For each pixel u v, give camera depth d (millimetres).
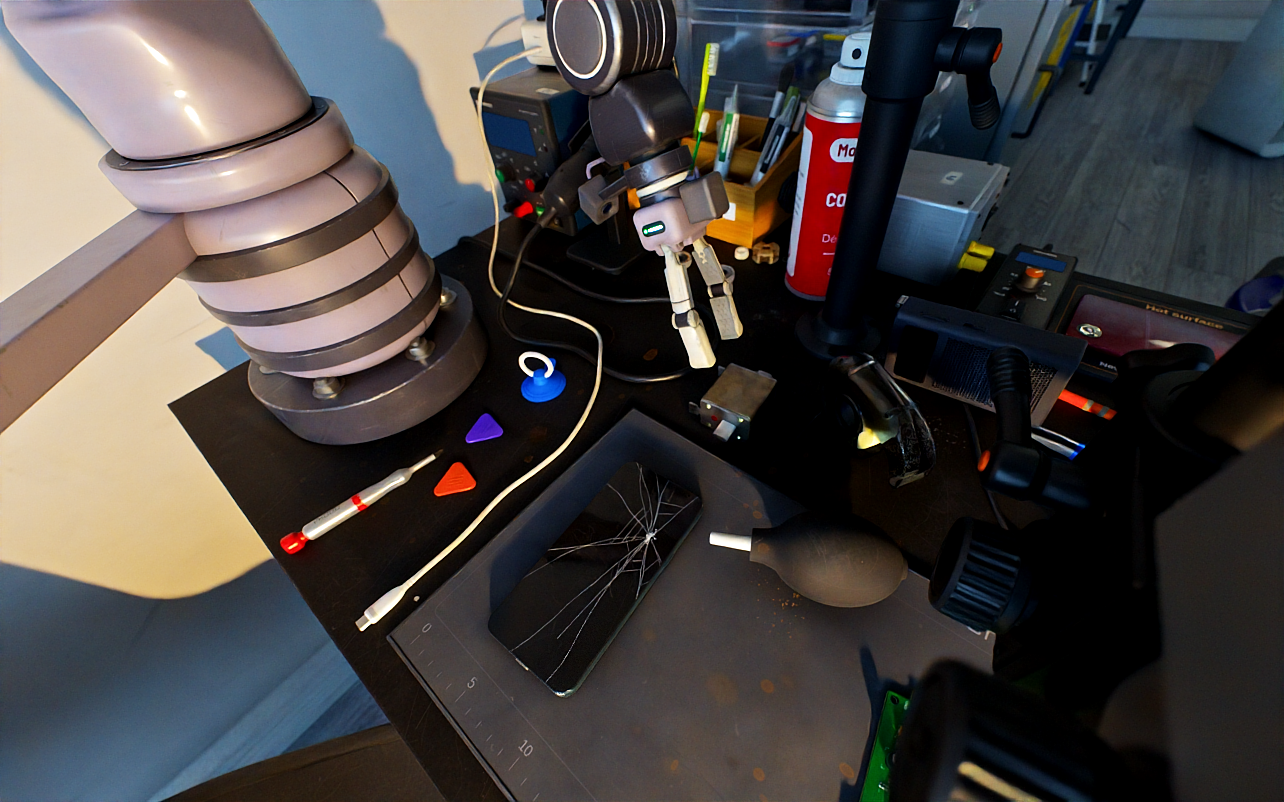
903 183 464
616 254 572
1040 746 68
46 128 439
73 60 248
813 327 452
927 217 447
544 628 290
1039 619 174
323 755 442
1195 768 60
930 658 269
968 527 191
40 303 236
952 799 67
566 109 533
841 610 290
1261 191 1909
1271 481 65
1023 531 259
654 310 512
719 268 363
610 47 261
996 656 207
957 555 186
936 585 203
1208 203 1884
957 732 71
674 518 332
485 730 265
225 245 303
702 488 356
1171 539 79
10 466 510
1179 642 70
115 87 257
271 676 870
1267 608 58
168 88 263
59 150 450
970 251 477
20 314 230
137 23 245
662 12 276
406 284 392
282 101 303
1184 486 168
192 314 574
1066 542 184
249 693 849
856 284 397
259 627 811
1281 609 57
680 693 268
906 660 270
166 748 773
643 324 497
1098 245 1762
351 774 437
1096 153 2247
